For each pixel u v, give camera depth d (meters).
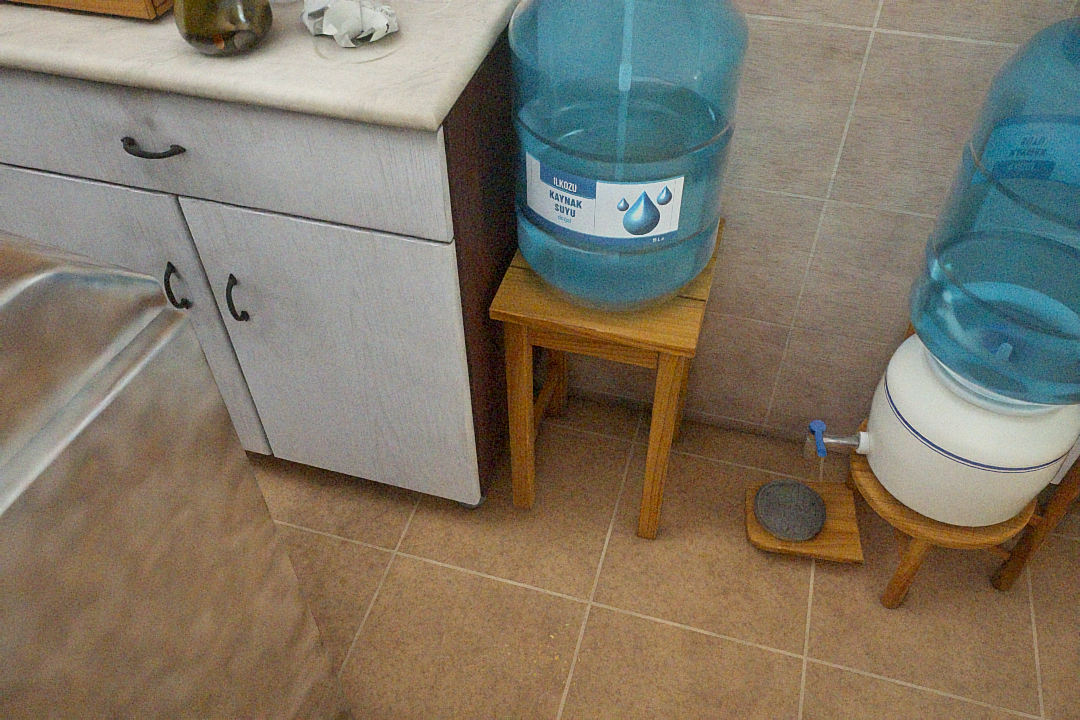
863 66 1.097
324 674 0.971
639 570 1.443
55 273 0.501
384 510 1.530
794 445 1.613
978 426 1.099
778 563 1.448
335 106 0.907
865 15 1.054
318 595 1.421
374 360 1.220
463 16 1.017
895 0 1.032
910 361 1.179
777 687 1.307
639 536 1.483
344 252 1.085
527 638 1.365
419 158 0.948
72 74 0.980
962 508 1.176
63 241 1.231
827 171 1.212
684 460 1.594
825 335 1.417
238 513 0.720
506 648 1.355
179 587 0.672
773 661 1.334
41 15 1.035
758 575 1.433
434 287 1.083
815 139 1.184
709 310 1.450
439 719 1.282
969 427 1.103
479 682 1.319
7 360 0.486
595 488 1.555
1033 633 1.358
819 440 1.249
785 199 1.262
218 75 0.935
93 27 1.012
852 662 1.331
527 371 1.273
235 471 0.699
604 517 1.514
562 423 1.657
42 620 0.546
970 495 1.149
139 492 0.598
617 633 1.369
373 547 1.480
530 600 1.409
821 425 1.271
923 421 1.135
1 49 0.987
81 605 0.576
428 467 1.373
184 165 1.057
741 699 1.295
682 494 1.544
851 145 1.176
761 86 1.153
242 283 1.184
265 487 1.567
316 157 0.989
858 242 1.278
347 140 0.959
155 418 0.593
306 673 0.927
